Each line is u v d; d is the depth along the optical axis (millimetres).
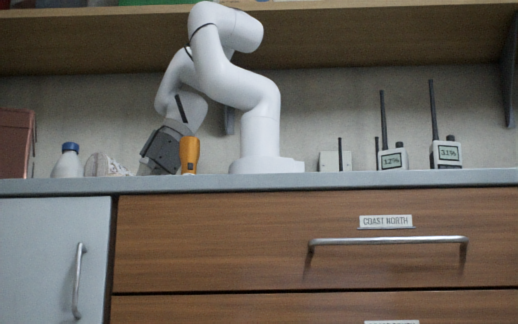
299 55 2464
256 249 1650
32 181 1720
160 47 2429
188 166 1893
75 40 2400
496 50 2443
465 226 1649
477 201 1668
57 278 1646
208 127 2466
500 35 2381
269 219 1673
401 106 2464
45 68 2520
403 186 1684
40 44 2416
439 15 2303
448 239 1599
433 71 2504
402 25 2341
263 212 1679
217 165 2418
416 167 2388
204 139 2451
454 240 1598
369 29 2356
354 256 1636
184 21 2325
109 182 1712
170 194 1703
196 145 1917
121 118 2490
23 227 1690
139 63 2498
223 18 2019
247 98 1908
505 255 1623
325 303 1603
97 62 2494
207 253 1652
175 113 2182
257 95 1915
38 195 1718
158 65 2507
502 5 2266
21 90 2542
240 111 2481
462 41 2405
